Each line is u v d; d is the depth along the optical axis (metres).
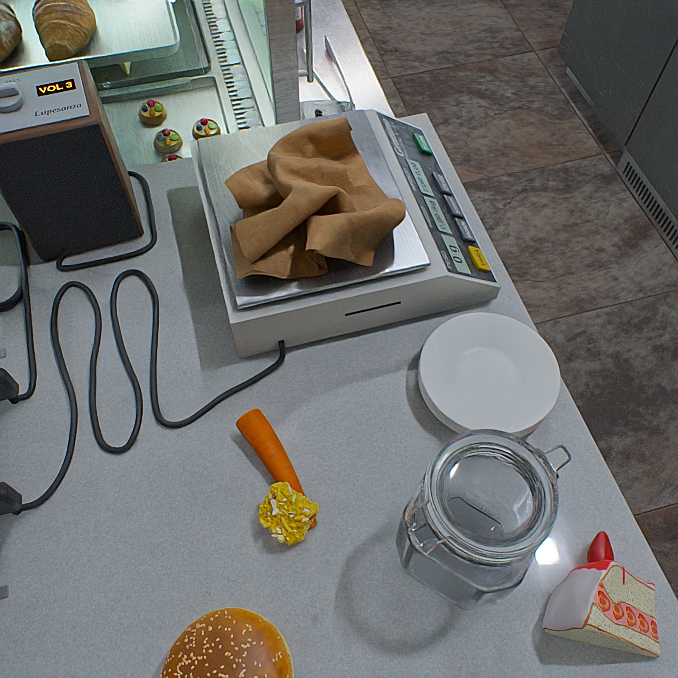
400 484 0.685
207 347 0.771
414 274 0.721
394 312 0.756
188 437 0.712
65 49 0.843
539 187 2.269
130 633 0.612
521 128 2.420
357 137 0.813
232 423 0.721
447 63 2.613
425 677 0.594
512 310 0.799
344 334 0.781
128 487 0.684
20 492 0.681
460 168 2.316
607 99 2.256
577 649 0.606
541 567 0.643
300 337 0.747
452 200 0.820
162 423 0.715
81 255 0.842
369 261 0.711
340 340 0.776
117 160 0.755
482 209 2.217
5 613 0.622
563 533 0.660
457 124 2.432
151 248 0.845
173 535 0.658
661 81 1.989
